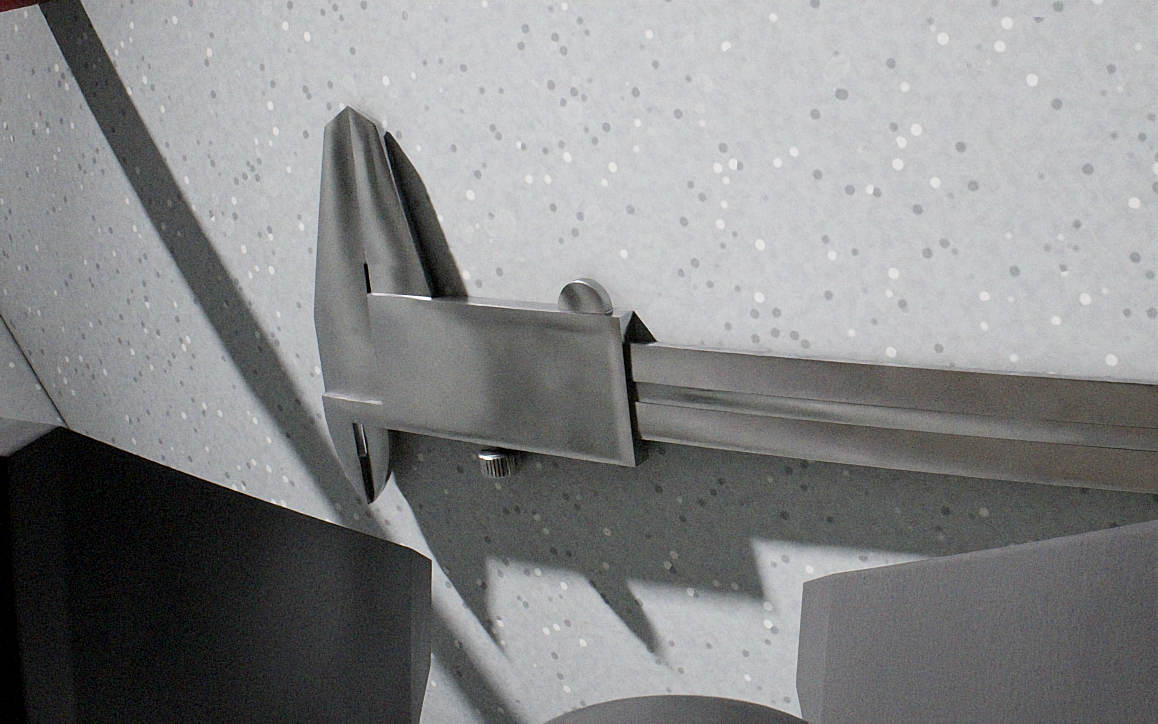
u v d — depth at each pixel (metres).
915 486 0.228
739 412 0.234
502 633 0.274
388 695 0.102
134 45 0.282
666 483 0.248
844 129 0.219
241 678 0.072
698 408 0.237
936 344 0.221
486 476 0.255
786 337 0.231
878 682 0.102
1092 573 0.074
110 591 0.056
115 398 0.313
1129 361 0.209
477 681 0.281
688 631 0.254
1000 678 0.083
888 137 0.216
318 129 0.263
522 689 0.276
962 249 0.215
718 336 0.236
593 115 0.236
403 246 0.256
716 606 0.250
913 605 0.097
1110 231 0.206
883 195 0.219
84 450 0.054
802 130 0.222
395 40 0.250
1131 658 0.070
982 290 0.216
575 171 0.240
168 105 0.281
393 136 0.256
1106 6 0.199
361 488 0.272
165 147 0.284
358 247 0.261
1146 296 0.206
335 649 0.089
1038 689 0.079
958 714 0.089
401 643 0.105
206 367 0.294
